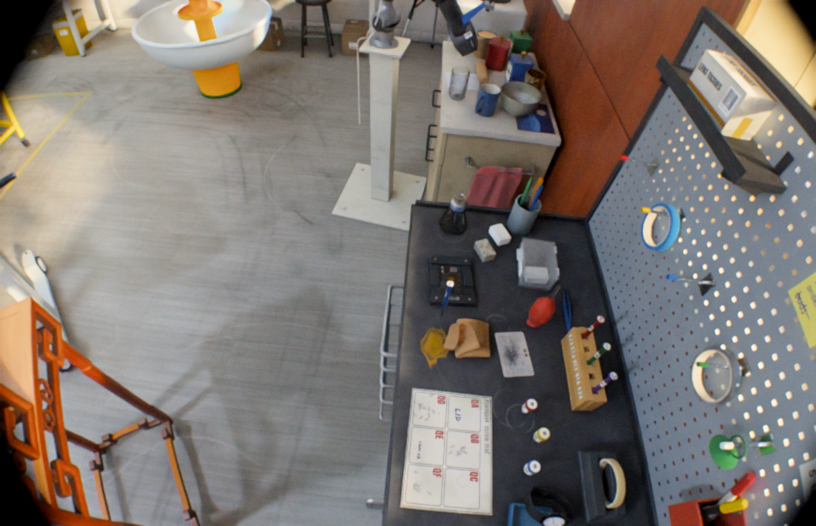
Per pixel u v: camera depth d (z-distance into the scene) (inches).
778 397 16.54
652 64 33.16
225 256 74.79
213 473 52.52
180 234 76.92
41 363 58.03
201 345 63.71
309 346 65.58
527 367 30.40
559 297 34.68
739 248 20.22
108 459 51.39
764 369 17.67
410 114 108.69
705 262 22.89
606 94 42.09
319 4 110.35
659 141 28.53
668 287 26.33
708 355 21.06
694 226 24.15
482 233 38.41
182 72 113.89
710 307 22.10
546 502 24.74
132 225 77.15
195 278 71.23
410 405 27.89
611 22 41.24
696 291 23.47
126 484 49.85
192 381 59.99
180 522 48.17
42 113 98.50
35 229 74.10
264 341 65.32
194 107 103.06
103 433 53.42
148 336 63.53
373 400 61.24
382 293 73.09
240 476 52.76
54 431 27.68
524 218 36.79
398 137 101.89
